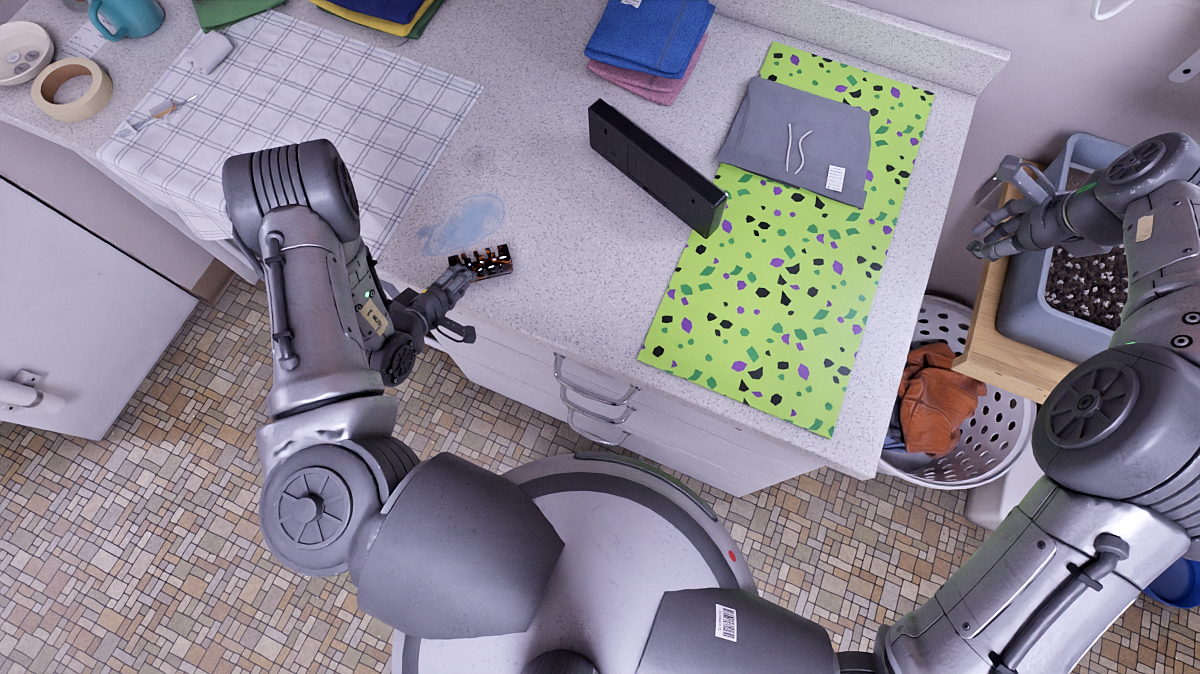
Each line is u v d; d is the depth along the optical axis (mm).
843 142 930
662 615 361
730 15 1025
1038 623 306
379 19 998
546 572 367
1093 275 901
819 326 836
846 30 962
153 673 1455
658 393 834
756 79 964
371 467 401
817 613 1494
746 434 941
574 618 357
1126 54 849
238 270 1715
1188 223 373
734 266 868
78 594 1515
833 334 832
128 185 1316
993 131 1046
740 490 1398
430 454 1629
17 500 1593
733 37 1016
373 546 372
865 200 904
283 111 966
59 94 981
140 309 1606
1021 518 340
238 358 1723
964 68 937
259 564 1537
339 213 478
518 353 1089
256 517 1576
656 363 819
